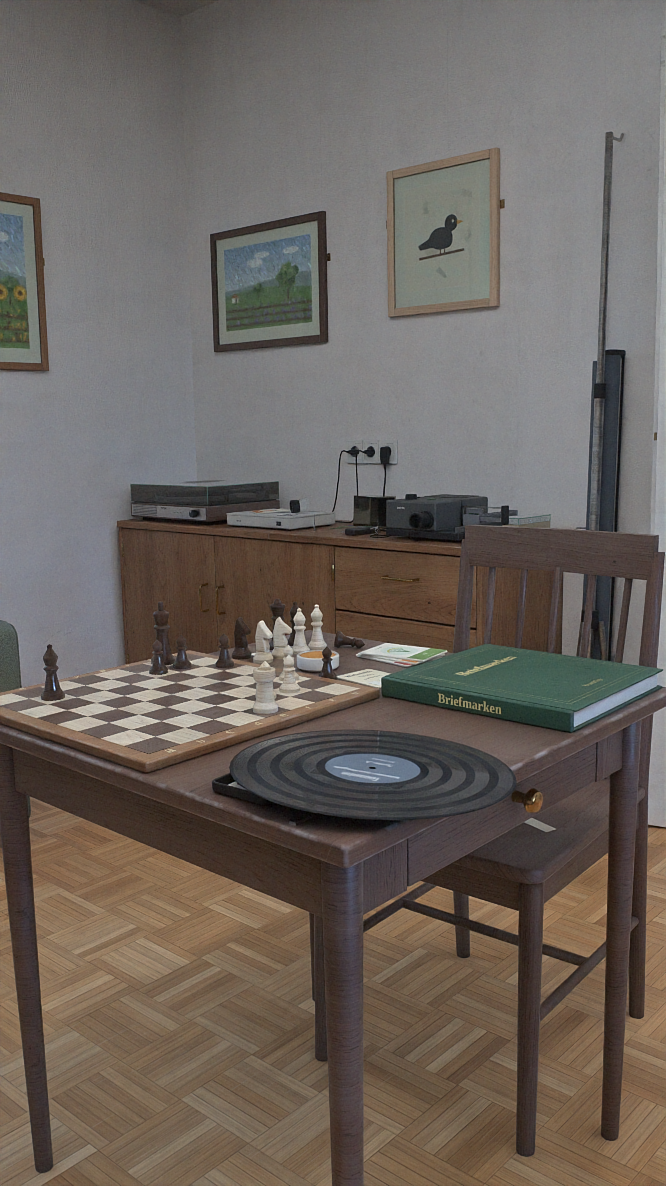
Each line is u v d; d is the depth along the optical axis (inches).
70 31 136.71
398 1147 59.29
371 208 131.50
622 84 107.16
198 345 156.99
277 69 138.91
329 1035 39.00
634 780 55.51
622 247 109.76
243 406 152.17
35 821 110.86
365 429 137.14
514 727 48.87
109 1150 59.34
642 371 110.20
